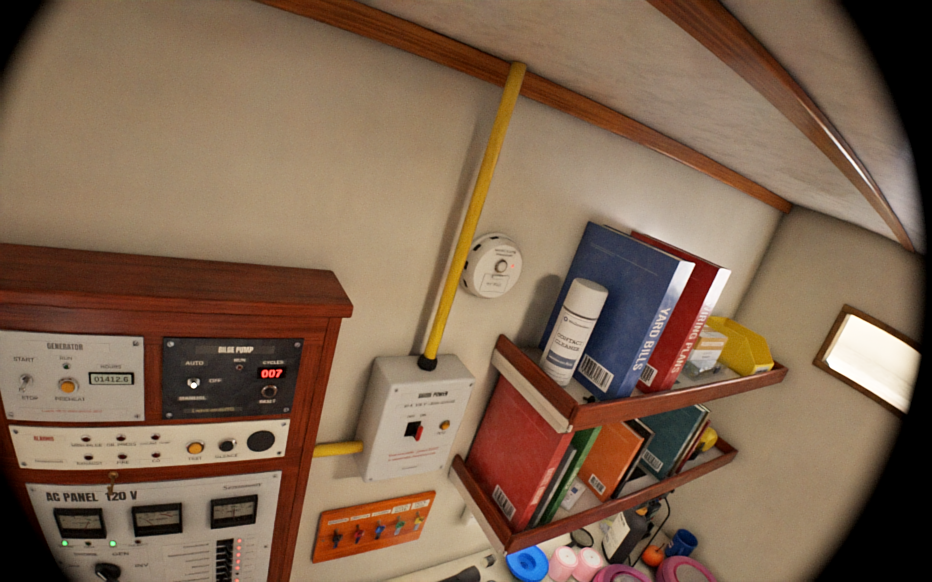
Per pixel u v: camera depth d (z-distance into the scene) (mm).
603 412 698
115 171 449
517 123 665
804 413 1127
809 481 1082
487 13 394
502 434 865
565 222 803
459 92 600
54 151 410
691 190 947
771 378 1102
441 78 580
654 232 945
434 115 598
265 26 460
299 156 539
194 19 424
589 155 761
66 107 399
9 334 365
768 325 1246
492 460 885
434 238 684
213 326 471
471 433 943
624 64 423
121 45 402
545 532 807
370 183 597
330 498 827
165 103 446
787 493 1130
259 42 464
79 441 443
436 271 713
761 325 1265
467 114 620
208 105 467
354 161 574
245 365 505
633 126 757
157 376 464
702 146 783
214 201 514
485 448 909
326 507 834
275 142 519
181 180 486
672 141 823
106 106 419
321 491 808
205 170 495
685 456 1116
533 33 417
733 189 1032
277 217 558
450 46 549
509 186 709
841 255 1079
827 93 280
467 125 628
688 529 1384
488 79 593
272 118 506
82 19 372
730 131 559
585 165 766
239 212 533
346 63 517
